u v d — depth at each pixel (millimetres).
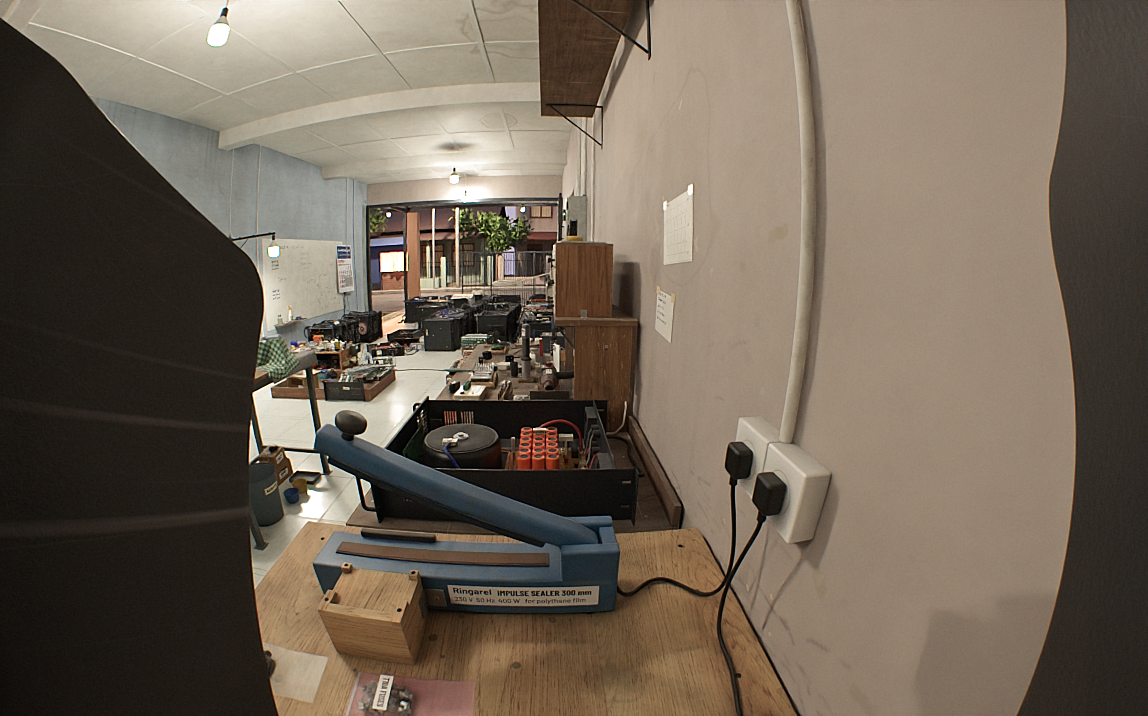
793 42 352
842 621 327
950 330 234
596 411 1223
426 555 555
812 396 434
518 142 5664
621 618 542
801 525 399
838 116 336
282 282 5166
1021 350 167
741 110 554
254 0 1392
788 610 433
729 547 635
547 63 1552
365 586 474
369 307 8505
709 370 760
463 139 5365
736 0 487
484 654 468
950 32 160
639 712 382
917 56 205
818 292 418
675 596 582
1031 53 97
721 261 692
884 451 309
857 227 340
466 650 472
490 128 4935
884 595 277
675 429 968
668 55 876
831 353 398
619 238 1703
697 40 679
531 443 1106
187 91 2115
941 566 219
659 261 1098
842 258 370
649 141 1138
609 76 1813
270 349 1974
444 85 3424
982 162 177
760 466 484
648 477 1110
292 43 2062
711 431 746
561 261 1327
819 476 385
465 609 534
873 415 328
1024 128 130
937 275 244
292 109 3297
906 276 280
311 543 647
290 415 3482
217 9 1303
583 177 3057
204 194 3266
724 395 691
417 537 586
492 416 1305
